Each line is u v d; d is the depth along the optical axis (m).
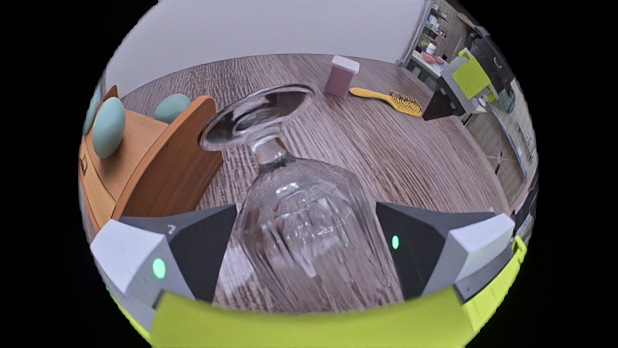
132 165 0.115
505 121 1.426
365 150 0.359
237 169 0.280
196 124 0.176
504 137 1.544
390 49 0.679
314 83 0.459
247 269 0.208
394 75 0.650
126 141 0.124
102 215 0.079
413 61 1.018
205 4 0.272
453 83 0.109
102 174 0.096
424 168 0.374
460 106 0.114
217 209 0.084
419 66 0.995
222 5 0.307
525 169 1.098
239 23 0.389
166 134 0.140
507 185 1.623
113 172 0.104
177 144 0.155
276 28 0.454
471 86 0.086
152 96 0.336
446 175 0.383
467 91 0.092
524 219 0.145
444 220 0.054
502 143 1.617
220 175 0.269
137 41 0.201
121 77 0.257
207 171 0.238
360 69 0.588
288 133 0.341
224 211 0.086
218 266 0.073
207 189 0.252
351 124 0.394
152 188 0.133
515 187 1.421
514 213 0.210
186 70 0.413
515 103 0.990
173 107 0.257
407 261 0.064
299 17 0.446
